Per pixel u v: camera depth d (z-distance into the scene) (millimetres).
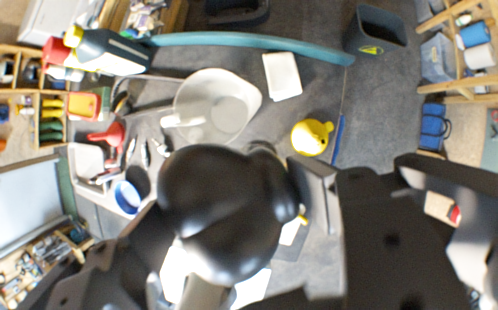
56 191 1625
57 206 1637
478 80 382
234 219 65
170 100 401
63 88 1268
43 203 1376
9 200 806
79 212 1698
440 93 941
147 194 464
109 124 435
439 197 917
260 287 557
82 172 486
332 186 51
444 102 880
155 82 396
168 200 61
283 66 347
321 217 57
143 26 807
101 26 418
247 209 68
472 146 619
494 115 388
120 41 259
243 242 62
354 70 1066
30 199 1152
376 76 1047
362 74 1063
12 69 547
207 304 453
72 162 467
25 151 1009
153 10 722
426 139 978
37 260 899
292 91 355
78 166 484
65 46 198
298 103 372
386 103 1079
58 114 1316
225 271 59
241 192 67
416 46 910
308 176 59
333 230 55
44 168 1394
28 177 1127
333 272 1426
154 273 52
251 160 76
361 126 1146
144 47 348
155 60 383
